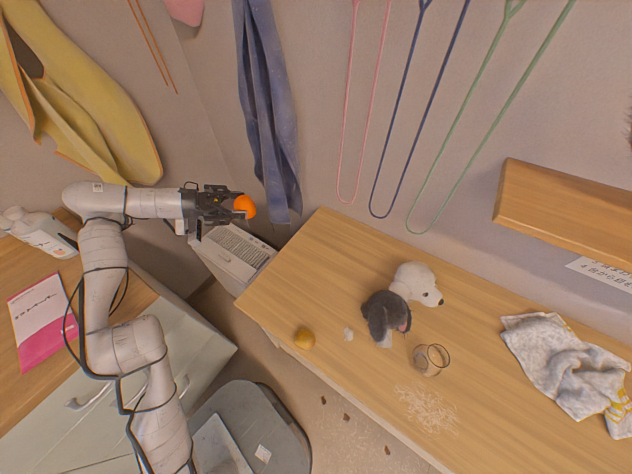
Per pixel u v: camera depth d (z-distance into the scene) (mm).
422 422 469
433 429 461
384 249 754
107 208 441
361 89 516
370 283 675
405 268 568
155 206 482
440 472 901
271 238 1447
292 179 896
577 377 471
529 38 329
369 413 968
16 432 411
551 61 332
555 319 597
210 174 1077
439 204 601
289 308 628
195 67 778
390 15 401
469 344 564
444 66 367
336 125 618
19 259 587
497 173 474
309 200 928
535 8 308
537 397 492
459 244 651
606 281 489
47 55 487
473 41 364
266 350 1198
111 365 368
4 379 413
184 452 439
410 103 478
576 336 568
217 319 1305
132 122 639
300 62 554
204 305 1359
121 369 382
